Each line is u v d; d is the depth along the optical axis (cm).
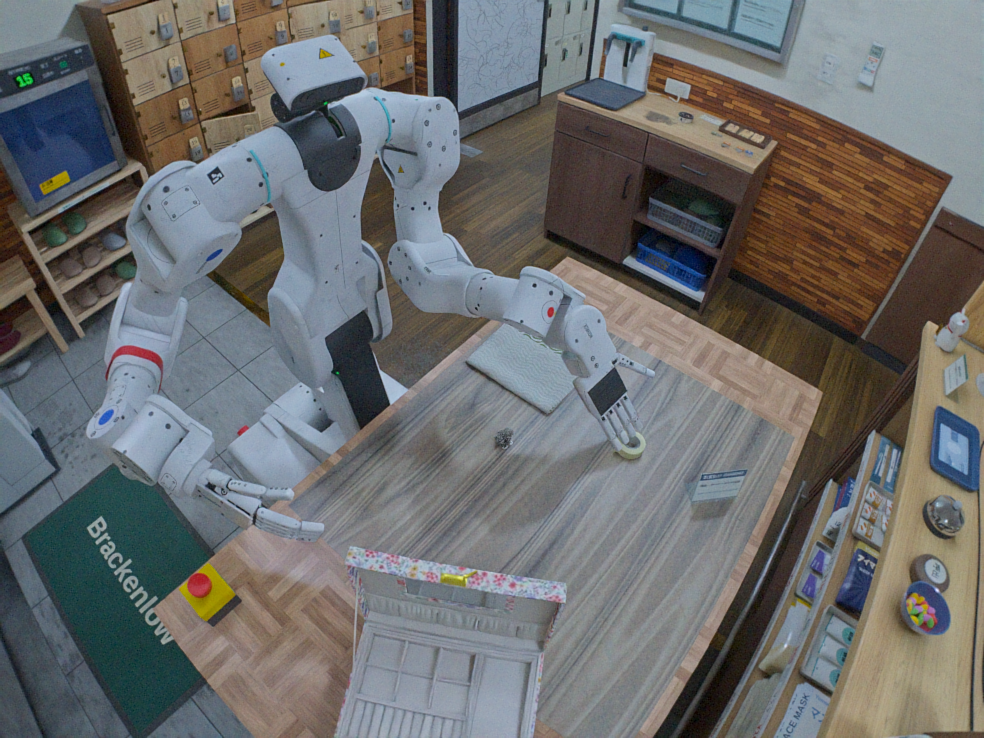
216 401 207.9
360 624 80.7
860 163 193.4
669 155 212.3
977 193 165.3
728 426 108.7
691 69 220.2
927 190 178.5
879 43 160.0
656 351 123.1
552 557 89.4
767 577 164.1
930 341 114.7
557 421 108.8
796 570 135.3
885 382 225.6
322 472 99.4
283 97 66.4
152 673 135.0
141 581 154.7
